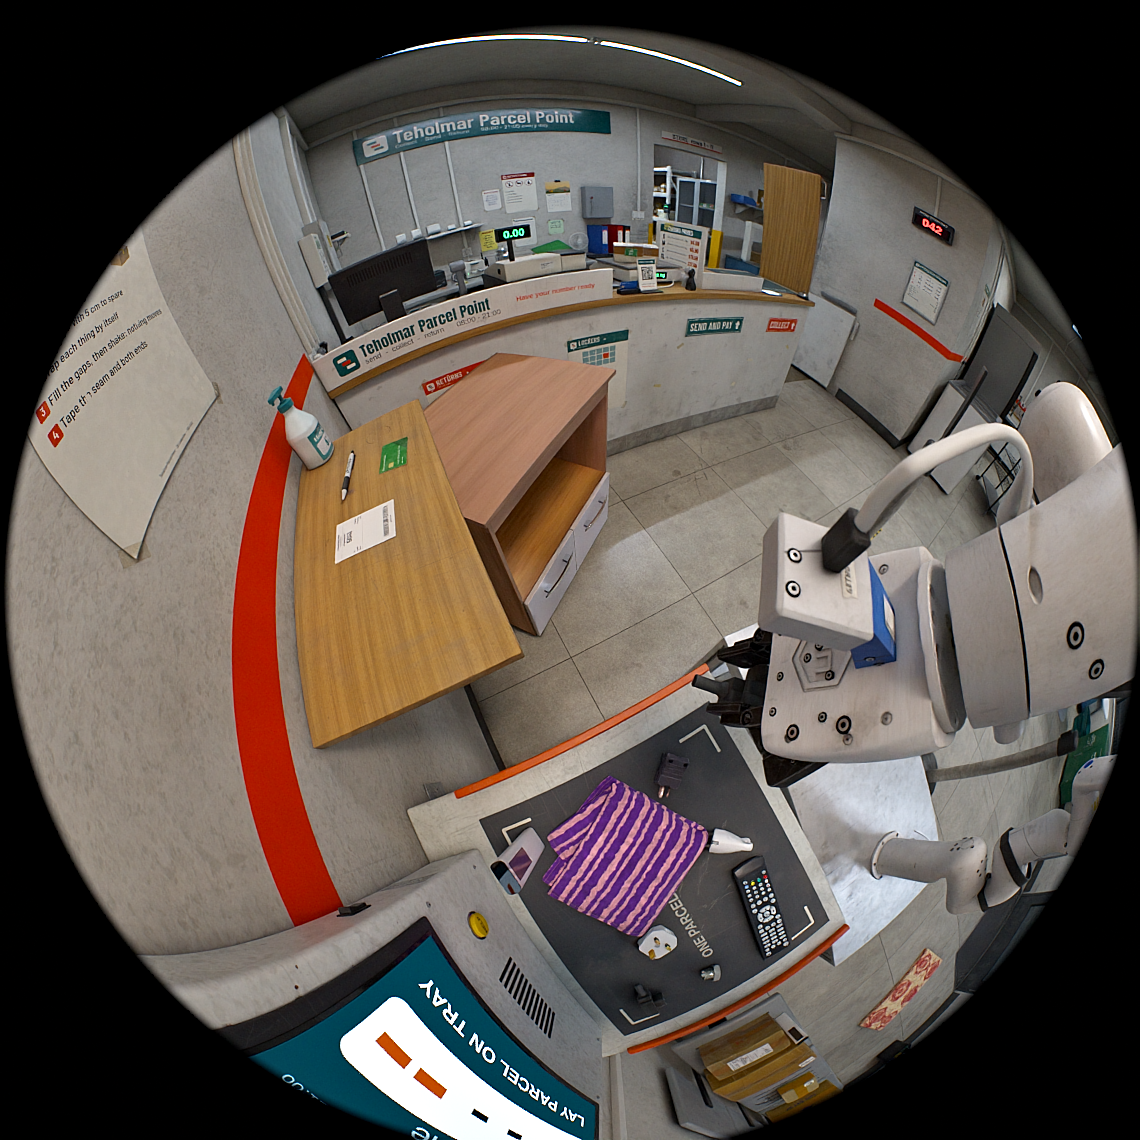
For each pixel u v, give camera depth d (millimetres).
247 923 89
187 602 200
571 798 445
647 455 1858
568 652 1371
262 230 294
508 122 815
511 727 1246
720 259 2689
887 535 1552
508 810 439
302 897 164
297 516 494
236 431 338
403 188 1137
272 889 141
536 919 356
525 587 1117
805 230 913
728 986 261
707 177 2026
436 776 620
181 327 153
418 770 563
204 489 254
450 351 994
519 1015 173
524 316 974
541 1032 163
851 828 474
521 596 1103
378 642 378
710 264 2818
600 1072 124
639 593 1471
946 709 70
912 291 930
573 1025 208
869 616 78
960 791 817
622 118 896
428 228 1513
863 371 1824
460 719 984
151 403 136
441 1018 106
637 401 1598
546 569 1142
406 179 1064
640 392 1553
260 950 65
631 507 1686
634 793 419
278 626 357
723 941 312
